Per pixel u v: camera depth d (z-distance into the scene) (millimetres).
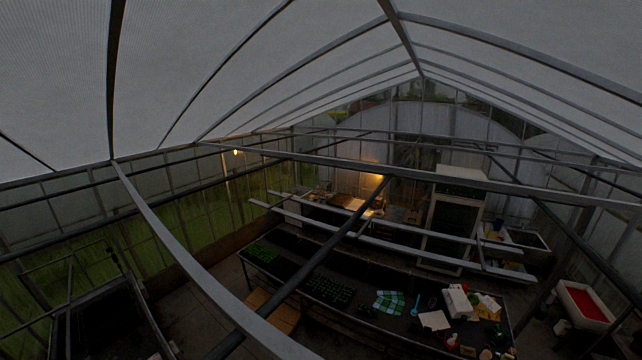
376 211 3585
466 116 3839
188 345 1836
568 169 4312
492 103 2492
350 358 1844
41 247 464
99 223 656
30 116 621
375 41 1430
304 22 967
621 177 2699
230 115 2138
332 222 4215
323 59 1561
